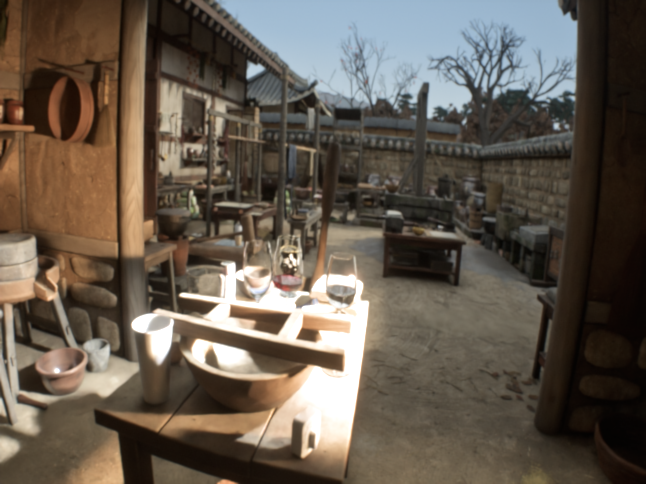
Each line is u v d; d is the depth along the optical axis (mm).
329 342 1033
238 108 10311
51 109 1965
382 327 3014
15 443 1373
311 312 894
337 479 615
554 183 5208
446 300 3716
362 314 1340
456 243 4114
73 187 2164
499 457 1598
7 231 2160
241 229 4309
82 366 1810
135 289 2144
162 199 6923
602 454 1391
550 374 1712
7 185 2133
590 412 1658
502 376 2312
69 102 1998
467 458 1606
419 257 4781
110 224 2132
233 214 4964
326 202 1973
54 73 2081
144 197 5526
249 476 646
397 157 10221
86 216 2167
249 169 10555
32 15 2090
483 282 4402
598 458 1480
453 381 2259
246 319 907
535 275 4508
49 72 2090
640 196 1507
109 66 1988
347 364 997
